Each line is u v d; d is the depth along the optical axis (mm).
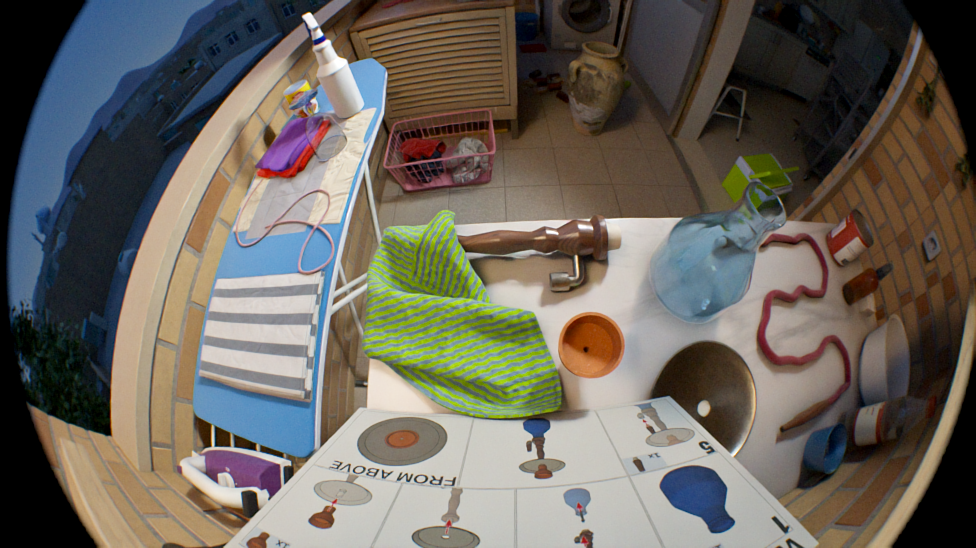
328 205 530
